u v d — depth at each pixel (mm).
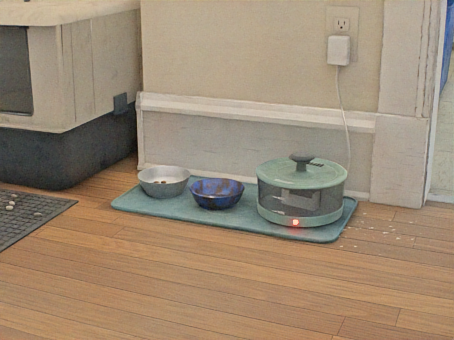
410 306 1062
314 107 1484
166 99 1619
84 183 1611
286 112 1506
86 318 1041
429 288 1115
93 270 1191
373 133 1432
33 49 1456
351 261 1213
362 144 1455
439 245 1269
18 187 1589
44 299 1096
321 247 1270
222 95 1565
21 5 1513
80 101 1526
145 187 1504
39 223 1377
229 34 1512
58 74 1449
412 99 1374
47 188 1565
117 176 1655
